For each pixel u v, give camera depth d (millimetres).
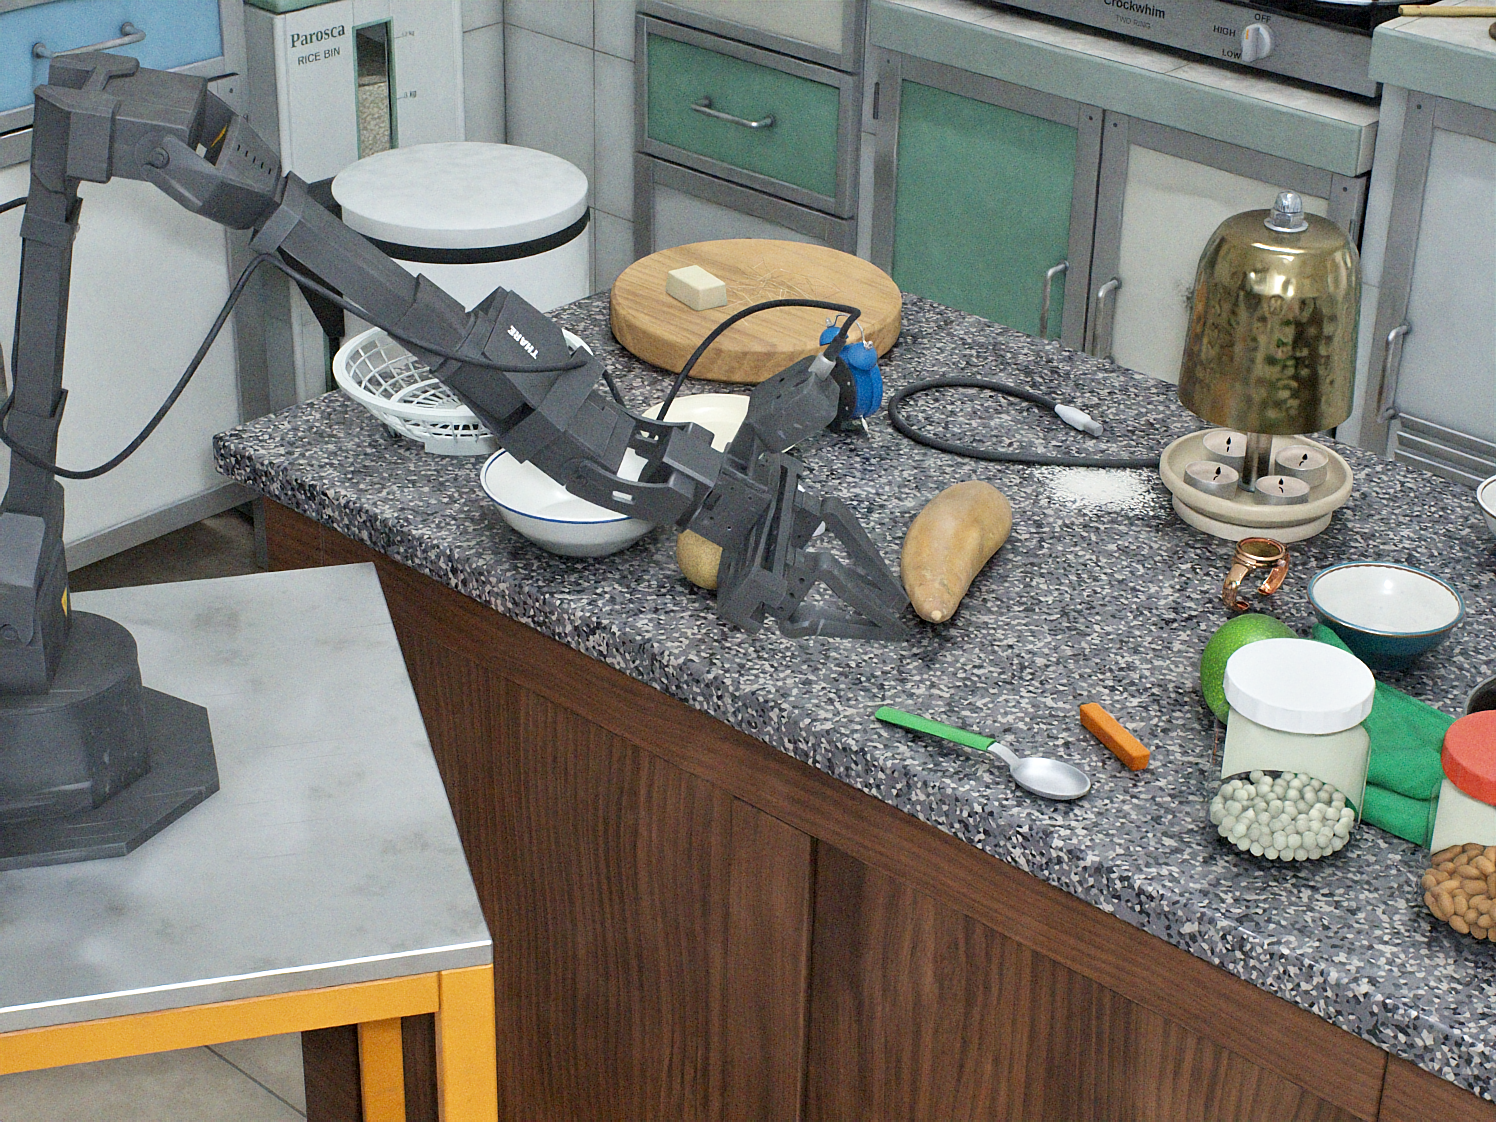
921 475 1964
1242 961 1469
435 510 1897
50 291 1469
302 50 3300
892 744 1628
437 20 3450
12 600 1522
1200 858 1525
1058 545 1868
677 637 1741
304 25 3289
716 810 1787
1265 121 3165
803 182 3751
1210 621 1775
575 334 2186
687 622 1759
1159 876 1508
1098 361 2159
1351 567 1765
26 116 3010
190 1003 1458
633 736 1807
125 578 3524
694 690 1713
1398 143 3101
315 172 3381
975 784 1590
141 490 3323
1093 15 3369
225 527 3661
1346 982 1425
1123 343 3458
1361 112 3135
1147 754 1601
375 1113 2079
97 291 3171
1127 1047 1596
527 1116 2074
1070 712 1666
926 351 2170
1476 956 1446
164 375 3289
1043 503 1927
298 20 3280
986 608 1784
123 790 1605
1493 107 2957
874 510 1911
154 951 1477
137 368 3254
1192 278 3349
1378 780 1566
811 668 1708
